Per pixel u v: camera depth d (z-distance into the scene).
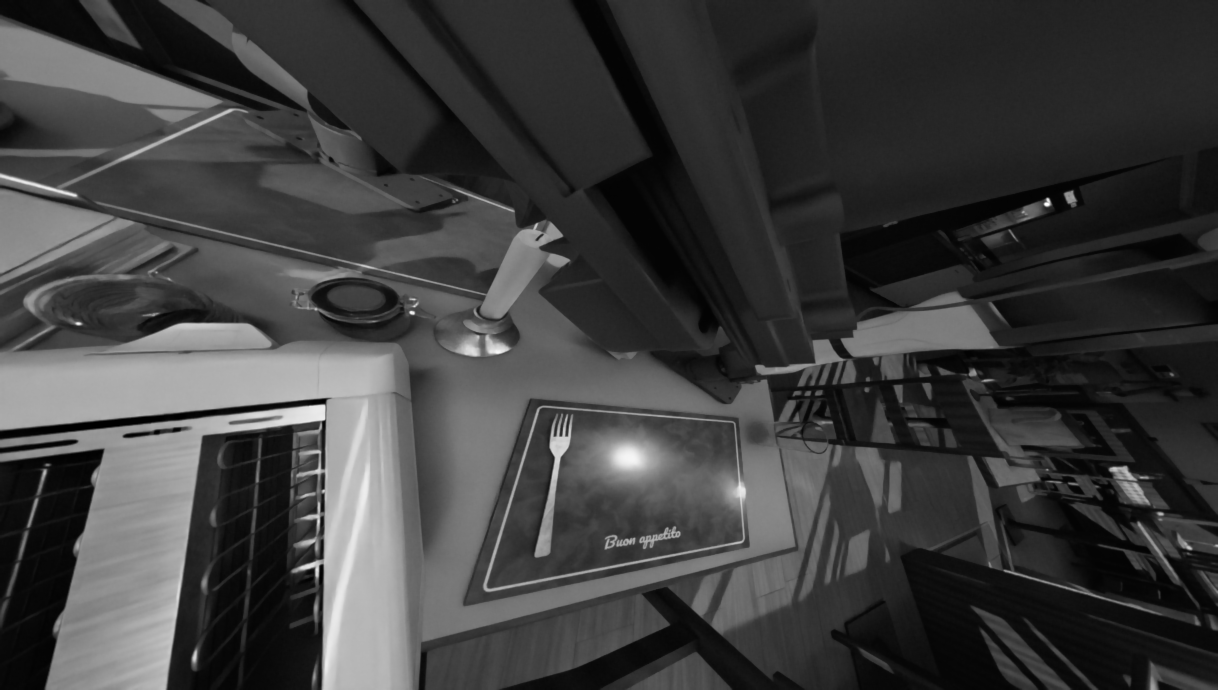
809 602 1.267
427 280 0.345
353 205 0.340
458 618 0.242
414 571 0.156
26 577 0.110
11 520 0.108
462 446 0.295
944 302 0.211
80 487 0.120
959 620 1.477
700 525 0.383
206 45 0.579
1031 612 1.331
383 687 0.106
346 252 0.315
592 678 0.338
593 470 0.345
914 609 1.584
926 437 1.630
